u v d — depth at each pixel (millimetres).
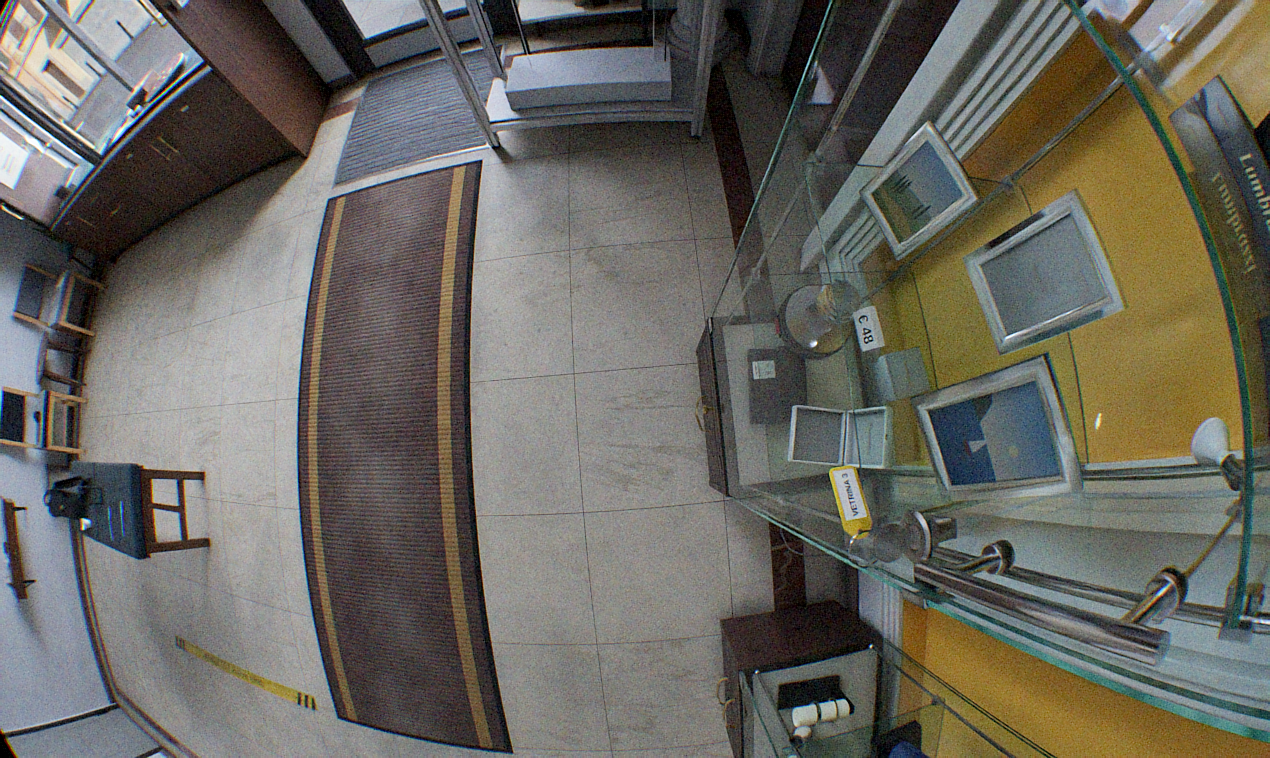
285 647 1148
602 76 1317
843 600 1217
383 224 1483
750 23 1548
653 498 1291
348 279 1439
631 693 1164
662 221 1469
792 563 1246
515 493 1293
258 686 1090
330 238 1479
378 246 1463
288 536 1246
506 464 1311
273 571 1213
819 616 1066
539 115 1401
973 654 669
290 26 1167
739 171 1512
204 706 1015
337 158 1572
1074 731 321
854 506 243
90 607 1010
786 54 1492
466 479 1297
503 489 1295
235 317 1424
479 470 1307
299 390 1356
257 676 1102
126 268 1533
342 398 1348
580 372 1367
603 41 1671
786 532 1266
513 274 1434
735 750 908
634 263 1438
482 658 1179
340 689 1123
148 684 970
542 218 1475
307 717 1082
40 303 914
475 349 1383
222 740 976
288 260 1470
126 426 1314
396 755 1076
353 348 1384
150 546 863
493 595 1228
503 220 1476
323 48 1387
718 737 1125
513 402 1349
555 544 1263
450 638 1190
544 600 1227
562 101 1389
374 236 1473
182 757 865
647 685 1170
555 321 1400
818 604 1158
